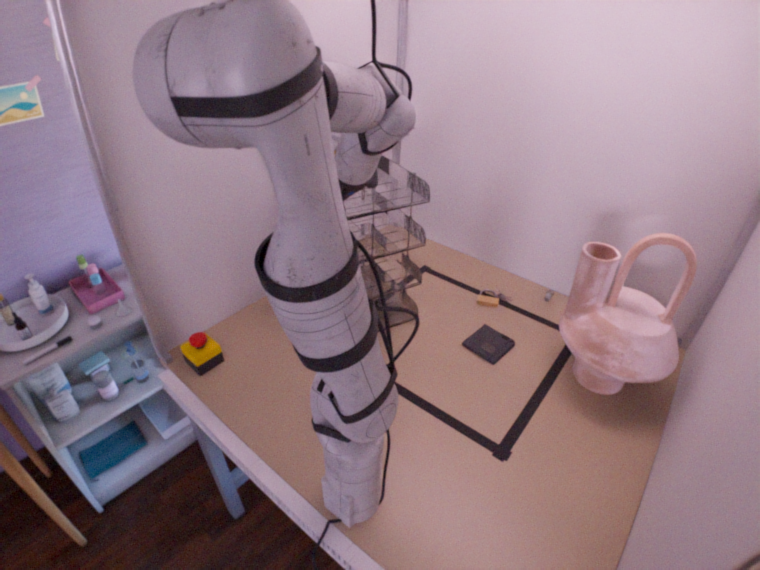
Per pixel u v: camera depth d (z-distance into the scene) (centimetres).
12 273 124.4
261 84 22.9
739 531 31.6
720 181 86.8
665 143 91.0
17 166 114.4
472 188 130.1
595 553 65.7
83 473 147.2
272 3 22.5
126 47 68.7
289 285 34.7
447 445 83.2
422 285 127.4
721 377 61.3
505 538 68.2
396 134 53.6
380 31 114.7
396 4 115.0
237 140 26.2
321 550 139.0
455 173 131.6
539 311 118.5
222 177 95.4
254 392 92.8
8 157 111.5
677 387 94.3
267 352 103.0
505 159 118.8
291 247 32.0
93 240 141.4
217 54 22.2
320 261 33.6
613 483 76.1
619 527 69.1
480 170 125.5
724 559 31.4
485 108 115.8
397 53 123.2
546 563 64.7
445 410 90.3
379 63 50.3
